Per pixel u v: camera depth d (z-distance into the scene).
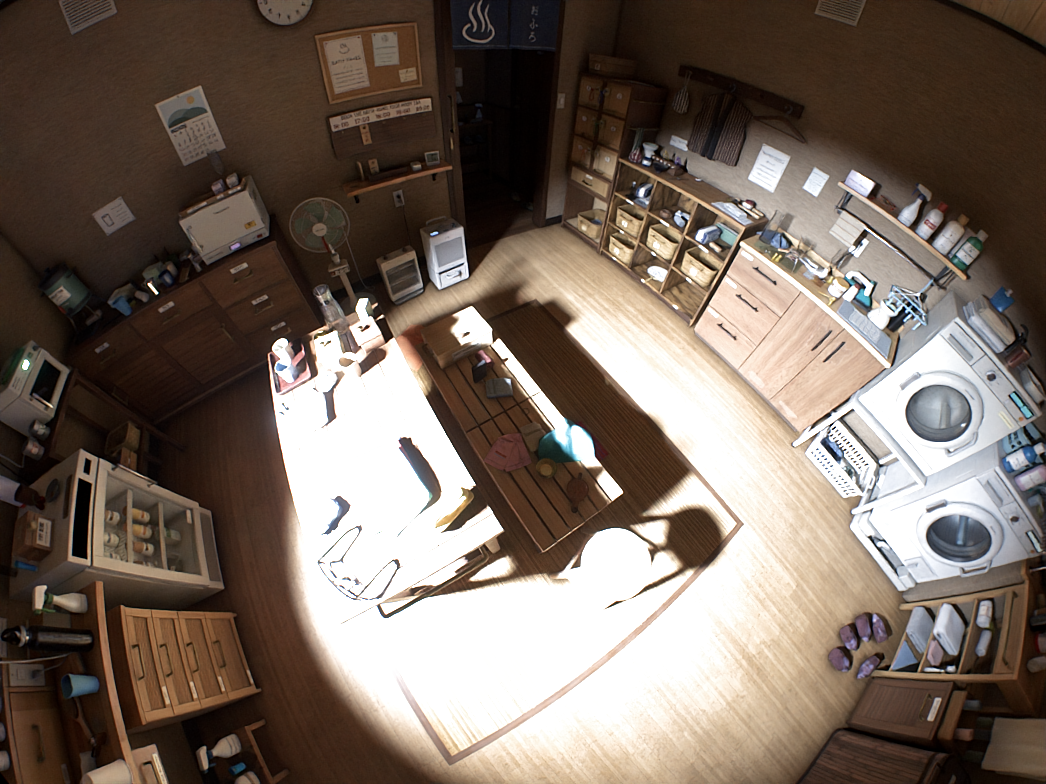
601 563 1.010
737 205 1.767
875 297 1.364
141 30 0.461
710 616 1.221
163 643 0.568
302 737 0.772
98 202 0.777
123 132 0.691
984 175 0.613
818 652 1.056
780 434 1.828
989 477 0.701
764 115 1.406
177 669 0.557
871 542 1.329
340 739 0.805
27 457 0.477
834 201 1.341
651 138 2.088
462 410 1.322
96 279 0.962
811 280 1.439
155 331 1.154
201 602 1.004
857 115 0.993
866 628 1.042
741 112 1.459
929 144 0.771
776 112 1.339
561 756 0.864
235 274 1.321
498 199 3.372
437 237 2.030
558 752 0.875
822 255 1.554
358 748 0.797
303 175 1.513
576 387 1.946
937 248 0.853
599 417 1.836
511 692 1.024
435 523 0.751
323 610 1.129
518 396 1.380
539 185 2.702
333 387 0.998
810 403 1.619
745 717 0.919
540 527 1.072
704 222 2.008
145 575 0.659
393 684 0.992
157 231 1.112
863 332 1.216
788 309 1.531
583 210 3.039
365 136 1.548
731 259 1.832
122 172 0.797
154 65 0.607
